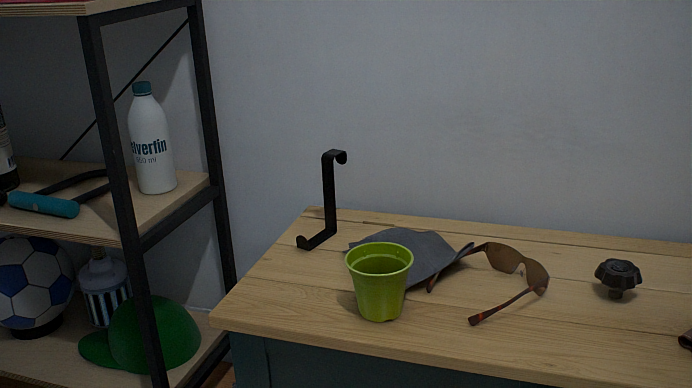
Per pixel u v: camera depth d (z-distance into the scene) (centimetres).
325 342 83.6
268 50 116.6
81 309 148.2
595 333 80.9
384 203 121.5
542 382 75.3
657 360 75.3
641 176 104.0
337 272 98.3
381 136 116.2
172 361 126.2
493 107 107.5
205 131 122.8
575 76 101.2
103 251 137.4
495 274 95.8
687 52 94.5
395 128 114.7
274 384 95.5
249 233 134.7
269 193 129.0
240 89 121.7
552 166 108.2
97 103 92.4
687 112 97.8
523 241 105.3
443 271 97.3
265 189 128.9
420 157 115.4
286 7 112.2
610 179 105.9
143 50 125.2
